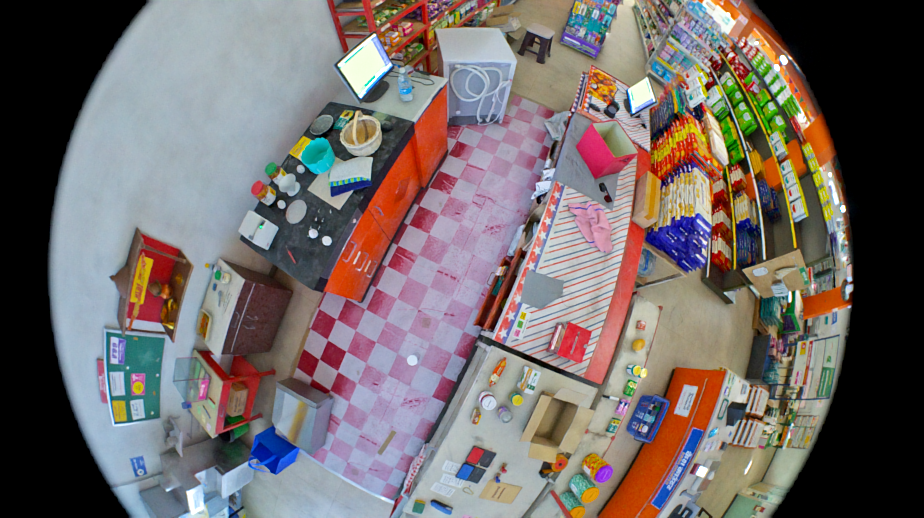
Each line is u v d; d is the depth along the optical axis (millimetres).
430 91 1538
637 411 1910
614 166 1434
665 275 2239
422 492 1190
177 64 433
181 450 921
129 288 574
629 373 1275
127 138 359
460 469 1220
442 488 1197
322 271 1290
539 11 3259
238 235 1588
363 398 2028
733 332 2080
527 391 1167
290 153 1432
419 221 2327
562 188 1552
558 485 1169
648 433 1888
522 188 2397
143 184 605
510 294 1566
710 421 1138
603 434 1233
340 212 1350
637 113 1578
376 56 1311
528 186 2402
